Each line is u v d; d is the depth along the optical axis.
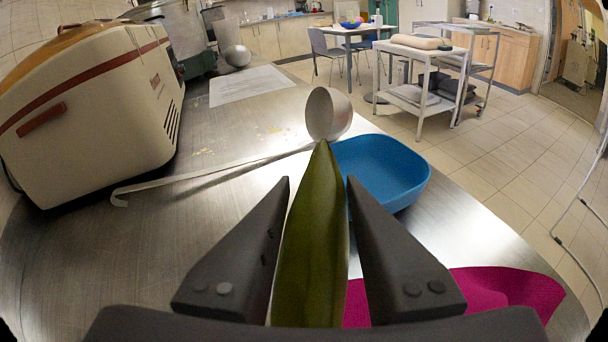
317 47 2.559
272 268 0.076
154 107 0.289
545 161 1.315
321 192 0.118
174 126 0.373
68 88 0.200
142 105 0.263
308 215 0.111
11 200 0.211
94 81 0.212
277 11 4.046
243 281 0.053
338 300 0.092
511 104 2.076
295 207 0.119
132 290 0.176
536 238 0.892
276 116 0.427
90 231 0.242
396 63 3.541
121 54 0.220
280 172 0.295
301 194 0.122
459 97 1.637
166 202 0.274
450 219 0.201
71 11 0.464
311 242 0.103
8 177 0.201
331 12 3.847
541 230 0.916
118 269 0.195
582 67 1.972
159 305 0.164
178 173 0.322
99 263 0.201
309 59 4.305
